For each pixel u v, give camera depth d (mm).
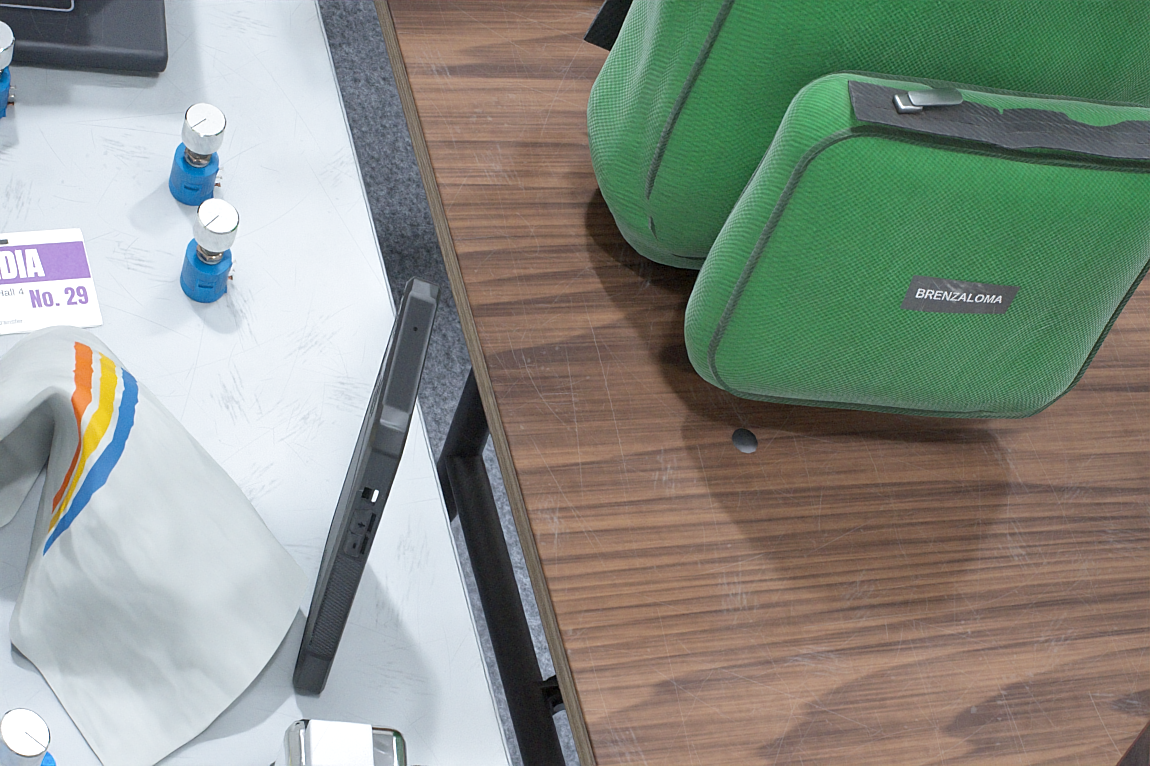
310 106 1290
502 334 1186
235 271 1214
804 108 1055
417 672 1115
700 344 1144
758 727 1100
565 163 1261
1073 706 1157
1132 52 1124
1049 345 1160
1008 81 1115
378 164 2294
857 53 1089
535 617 2060
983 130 1061
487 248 1214
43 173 1215
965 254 1099
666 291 1231
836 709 1118
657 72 1139
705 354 1145
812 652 1132
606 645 1102
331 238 1244
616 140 1179
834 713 1116
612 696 1087
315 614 1050
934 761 1117
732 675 1112
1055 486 1232
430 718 1103
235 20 1310
